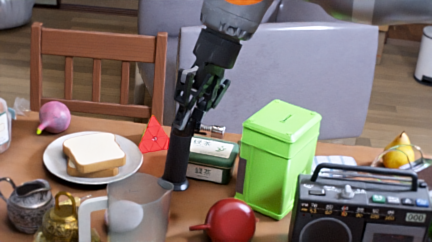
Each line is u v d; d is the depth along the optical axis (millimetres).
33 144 1616
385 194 1288
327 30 2366
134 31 4140
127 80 2031
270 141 1369
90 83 3507
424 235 1277
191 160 1516
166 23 2851
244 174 1429
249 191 1440
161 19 2846
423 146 3196
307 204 1264
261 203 1434
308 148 1433
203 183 1532
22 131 1663
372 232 1280
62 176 1471
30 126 1686
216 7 1204
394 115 3448
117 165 1504
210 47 1224
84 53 2005
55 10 4363
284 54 2361
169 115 2443
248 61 2338
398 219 1264
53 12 4330
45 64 3664
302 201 1263
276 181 1395
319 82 2444
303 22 2362
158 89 2027
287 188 1401
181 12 2826
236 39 1235
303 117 1418
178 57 2286
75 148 1523
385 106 3527
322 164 1294
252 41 2310
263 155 1389
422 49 3775
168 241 1348
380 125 3345
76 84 3487
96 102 2056
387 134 3272
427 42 3730
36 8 4375
